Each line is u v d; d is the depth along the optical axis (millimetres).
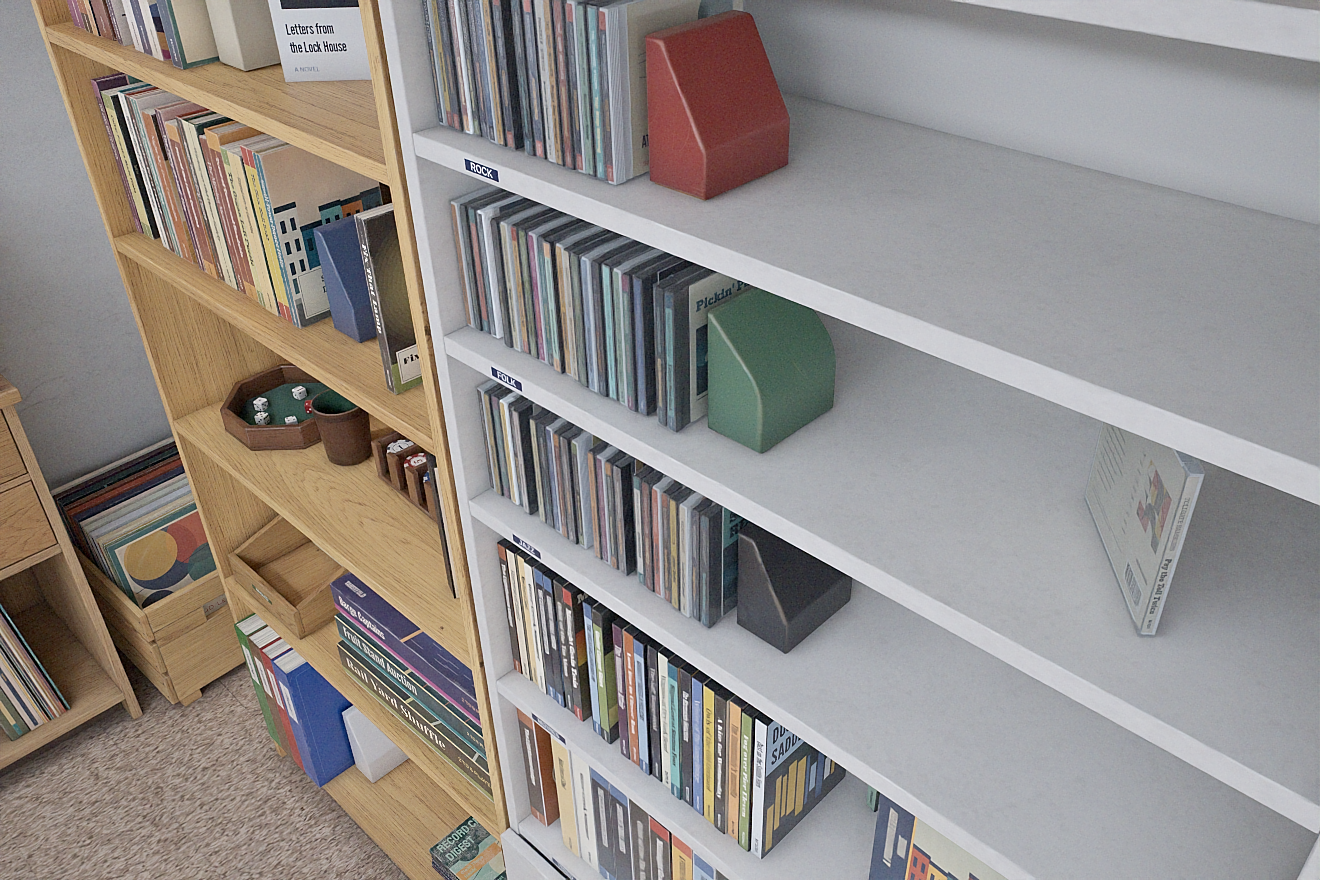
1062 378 574
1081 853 770
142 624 2158
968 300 642
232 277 1415
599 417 897
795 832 1092
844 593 971
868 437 864
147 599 2291
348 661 1696
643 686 1079
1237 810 796
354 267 1270
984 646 696
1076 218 736
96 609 2123
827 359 867
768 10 954
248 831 2052
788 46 955
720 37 770
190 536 2327
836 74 933
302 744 1992
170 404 1730
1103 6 481
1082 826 788
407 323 1172
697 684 1010
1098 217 736
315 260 1308
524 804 1410
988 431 867
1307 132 701
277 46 1225
